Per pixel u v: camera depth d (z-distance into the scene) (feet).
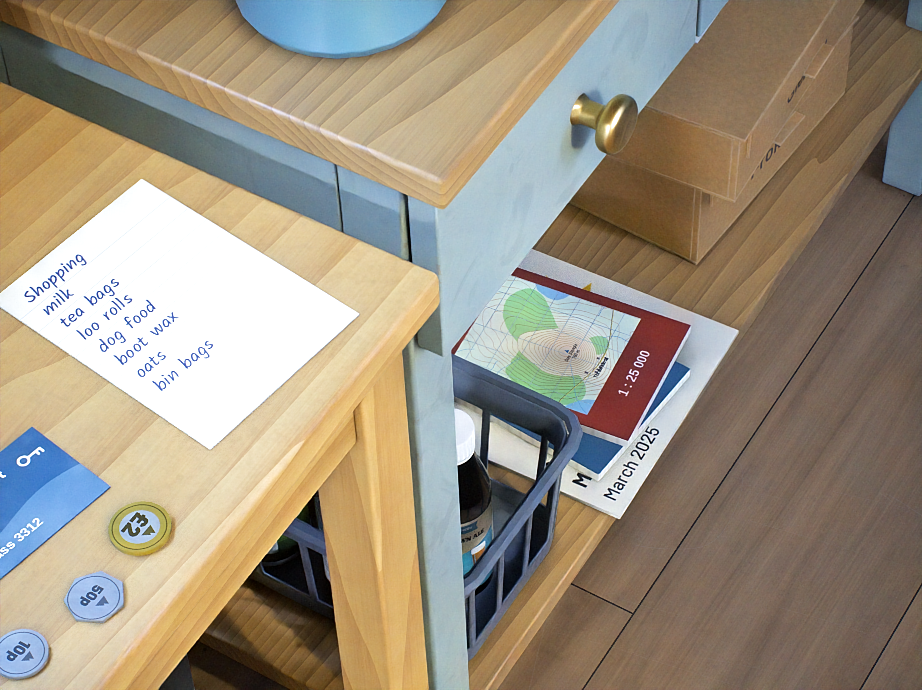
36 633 3.361
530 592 5.593
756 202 6.384
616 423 5.820
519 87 3.871
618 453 5.807
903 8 6.862
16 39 4.200
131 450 3.576
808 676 6.183
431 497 4.577
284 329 3.718
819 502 6.543
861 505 6.532
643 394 5.876
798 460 6.639
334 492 4.114
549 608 5.606
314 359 3.681
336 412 3.645
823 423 6.721
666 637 6.275
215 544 3.463
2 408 3.637
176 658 3.657
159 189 3.928
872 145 6.556
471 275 4.124
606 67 4.298
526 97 3.900
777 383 6.820
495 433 5.887
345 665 4.567
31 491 3.529
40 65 4.216
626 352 5.965
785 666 6.205
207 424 3.600
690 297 6.173
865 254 7.130
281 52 3.942
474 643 5.411
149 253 3.831
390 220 3.957
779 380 6.827
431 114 3.835
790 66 5.956
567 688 6.183
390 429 3.998
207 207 3.898
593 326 6.024
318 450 3.643
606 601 6.354
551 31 3.954
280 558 5.634
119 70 4.016
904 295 7.020
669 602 6.346
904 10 6.857
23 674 3.317
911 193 7.287
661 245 6.279
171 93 3.980
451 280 4.053
